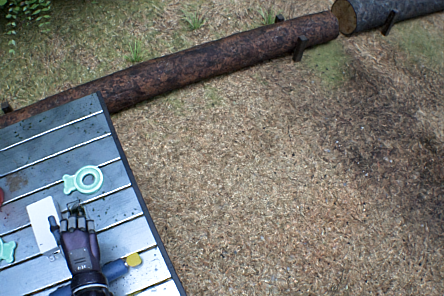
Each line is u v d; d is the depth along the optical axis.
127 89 1.659
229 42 1.808
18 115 1.518
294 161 1.677
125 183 0.775
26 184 0.758
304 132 1.767
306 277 1.394
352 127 1.800
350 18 2.054
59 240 0.574
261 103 1.847
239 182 1.608
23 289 0.635
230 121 1.778
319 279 1.391
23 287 0.637
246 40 1.833
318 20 1.961
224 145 1.704
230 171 1.634
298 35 1.917
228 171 1.634
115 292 0.652
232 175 1.624
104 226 0.721
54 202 0.710
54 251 0.663
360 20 2.018
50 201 0.699
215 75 1.870
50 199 0.702
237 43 1.814
